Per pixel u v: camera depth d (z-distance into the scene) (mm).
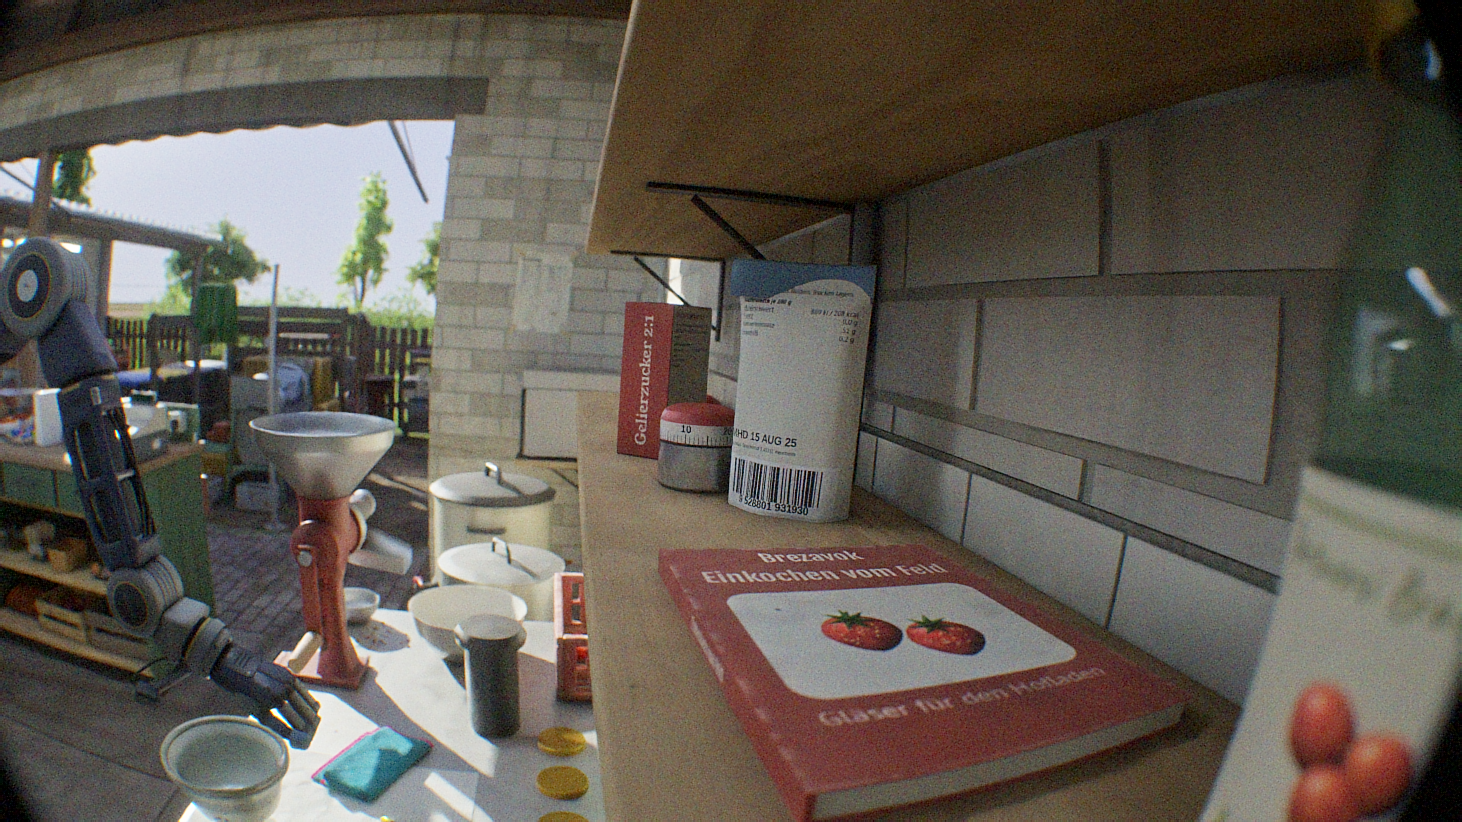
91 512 488
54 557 1889
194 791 492
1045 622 276
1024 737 184
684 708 225
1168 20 183
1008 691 215
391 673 1068
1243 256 235
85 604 2166
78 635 1950
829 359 483
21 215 3745
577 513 2876
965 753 177
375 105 2547
